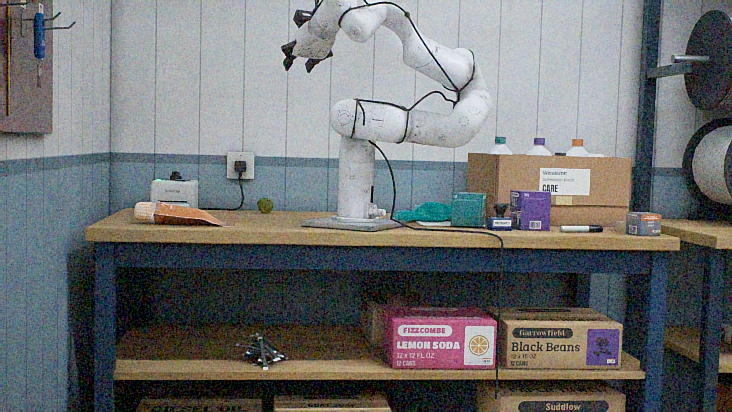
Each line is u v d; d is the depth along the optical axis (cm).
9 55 152.9
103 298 211.9
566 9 280.8
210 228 214.0
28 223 176.9
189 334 257.9
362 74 275.0
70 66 211.8
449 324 225.3
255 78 271.3
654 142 287.5
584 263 226.1
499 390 233.4
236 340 251.9
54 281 200.2
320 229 219.6
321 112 274.4
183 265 214.5
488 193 251.3
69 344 217.3
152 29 266.7
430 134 218.8
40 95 175.7
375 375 221.5
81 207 228.1
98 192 251.1
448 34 277.1
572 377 227.5
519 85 280.9
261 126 272.6
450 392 286.1
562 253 225.2
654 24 278.1
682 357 294.3
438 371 224.1
